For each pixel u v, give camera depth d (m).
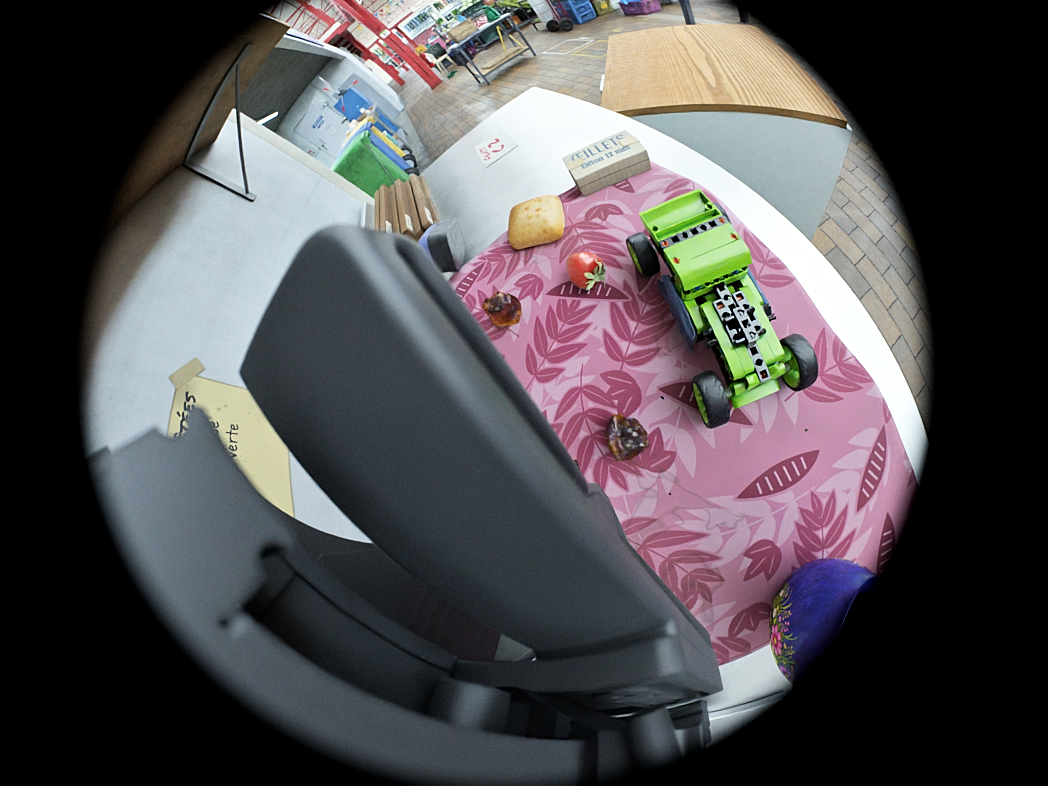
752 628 0.122
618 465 0.247
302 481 0.257
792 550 0.131
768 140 0.320
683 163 0.272
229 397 0.222
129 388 0.113
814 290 0.167
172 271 0.186
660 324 0.257
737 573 0.154
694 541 0.188
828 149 0.225
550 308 0.332
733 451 0.192
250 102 1.778
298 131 4.600
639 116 0.440
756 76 0.255
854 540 0.091
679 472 0.214
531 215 0.334
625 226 0.301
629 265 0.289
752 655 0.107
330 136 5.183
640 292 0.275
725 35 0.297
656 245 0.222
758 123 0.299
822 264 0.161
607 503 0.095
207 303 0.229
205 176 0.246
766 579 0.136
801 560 0.121
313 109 4.305
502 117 0.544
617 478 0.244
